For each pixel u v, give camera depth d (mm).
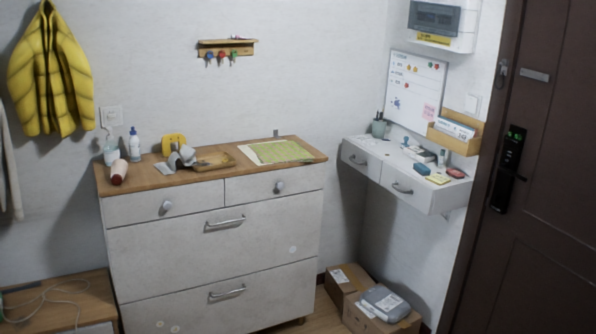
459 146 1729
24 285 1700
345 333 2197
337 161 2303
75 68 1428
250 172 1703
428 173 1791
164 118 1789
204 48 1750
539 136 1485
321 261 2515
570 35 1316
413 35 1863
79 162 1682
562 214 1437
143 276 1647
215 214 1702
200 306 1829
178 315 1791
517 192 1601
